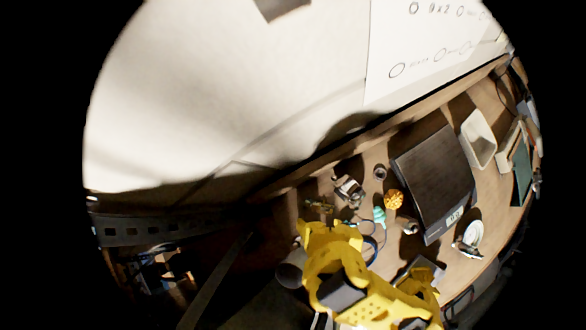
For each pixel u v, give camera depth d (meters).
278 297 0.305
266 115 0.130
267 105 0.119
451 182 0.257
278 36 0.067
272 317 0.236
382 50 0.103
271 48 0.073
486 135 0.244
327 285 0.101
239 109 0.106
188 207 0.227
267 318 0.222
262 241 0.446
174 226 0.293
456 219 0.252
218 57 0.061
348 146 0.277
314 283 0.114
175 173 0.124
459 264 0.233
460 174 0.252
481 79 0.280
